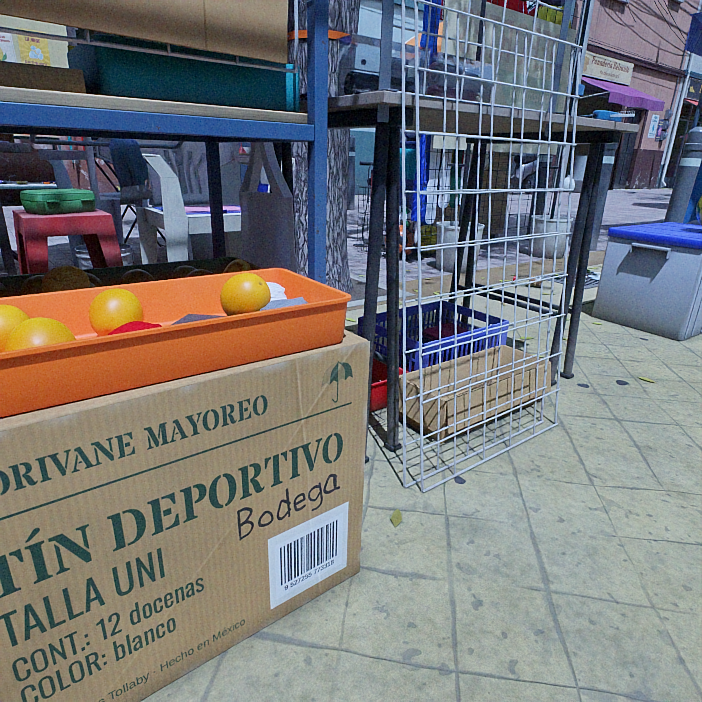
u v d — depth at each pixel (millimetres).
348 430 711
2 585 478
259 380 590
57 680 546
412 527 940
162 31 654
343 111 996
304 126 795
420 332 949
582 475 1114
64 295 622
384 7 798
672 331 2005
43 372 459
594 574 846
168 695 636
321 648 703
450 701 640
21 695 525
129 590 568
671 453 1211
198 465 574
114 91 674
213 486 596
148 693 631
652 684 669
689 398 1504
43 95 605
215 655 684
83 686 569
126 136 1050
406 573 835
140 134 1065
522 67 3200
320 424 674
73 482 490
